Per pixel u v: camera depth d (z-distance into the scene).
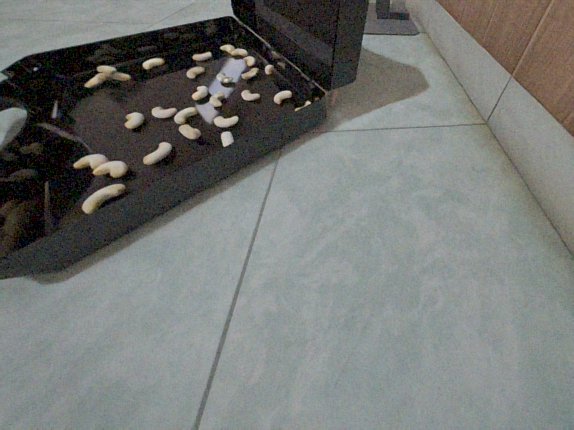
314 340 0.168
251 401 0.145
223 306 0.177
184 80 0.378
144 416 0.137
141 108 0.323
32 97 0.299
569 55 0.229
